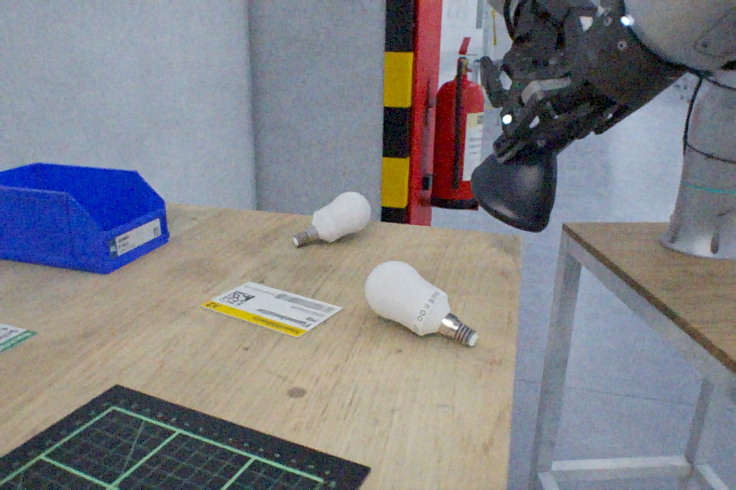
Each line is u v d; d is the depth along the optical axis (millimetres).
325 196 1762
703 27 371
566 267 1252
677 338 846
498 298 516
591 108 479
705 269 1010
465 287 538
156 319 468
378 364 410
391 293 435
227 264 582
